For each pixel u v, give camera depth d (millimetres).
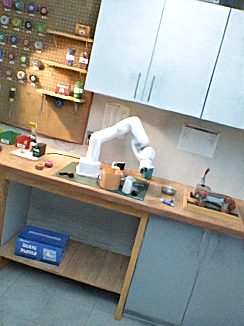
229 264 2133
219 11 2061
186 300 2240
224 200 2142
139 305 2307
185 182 2662
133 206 2070
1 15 2580
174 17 2112
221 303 2204
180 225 2129
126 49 2204
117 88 2271
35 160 2356
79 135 2694
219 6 2055
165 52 2169
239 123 2192
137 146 2206
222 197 2195
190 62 2157
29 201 2910
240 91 2147
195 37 2119
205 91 2182
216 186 2629
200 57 2141
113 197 2079
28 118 2732
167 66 2186
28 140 2720
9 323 2094
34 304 2309
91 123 2680
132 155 2684
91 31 2498
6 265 2646
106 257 2764
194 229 2119
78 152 2752
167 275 2221
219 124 2521
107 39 2210
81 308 2381
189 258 2169
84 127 2672
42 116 2709
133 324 2345
